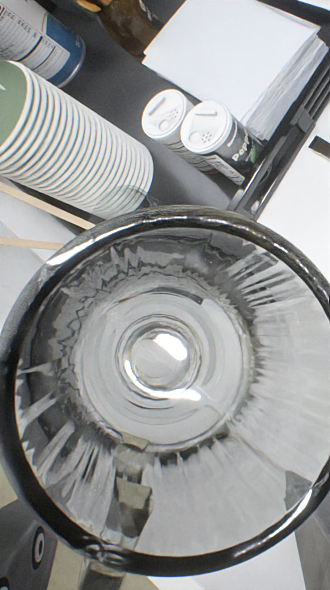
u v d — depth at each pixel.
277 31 0.425
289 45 0.418
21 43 0.496
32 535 0.086
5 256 0.477
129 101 0.528
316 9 0.428
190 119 0.384
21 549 0.080
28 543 0.084
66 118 0.386
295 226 0.442
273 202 0.453
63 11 0.602
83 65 0.566
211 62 0.443
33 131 0.357
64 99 0.385
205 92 0.439
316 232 0.434
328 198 0.436
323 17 0.431
